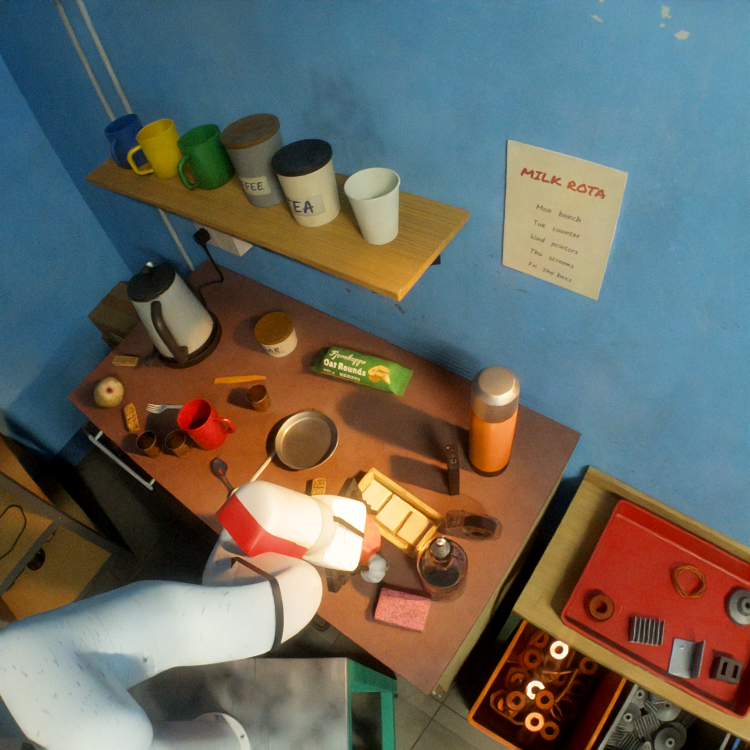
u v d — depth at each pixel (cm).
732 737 101.6
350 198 64.6
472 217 72.2
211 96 85.9
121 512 205.1
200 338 119.6
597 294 67.6
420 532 88.7
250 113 83.6
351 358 106.3
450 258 82.0
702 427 72.6
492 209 68.7
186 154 80.3
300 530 58.4
